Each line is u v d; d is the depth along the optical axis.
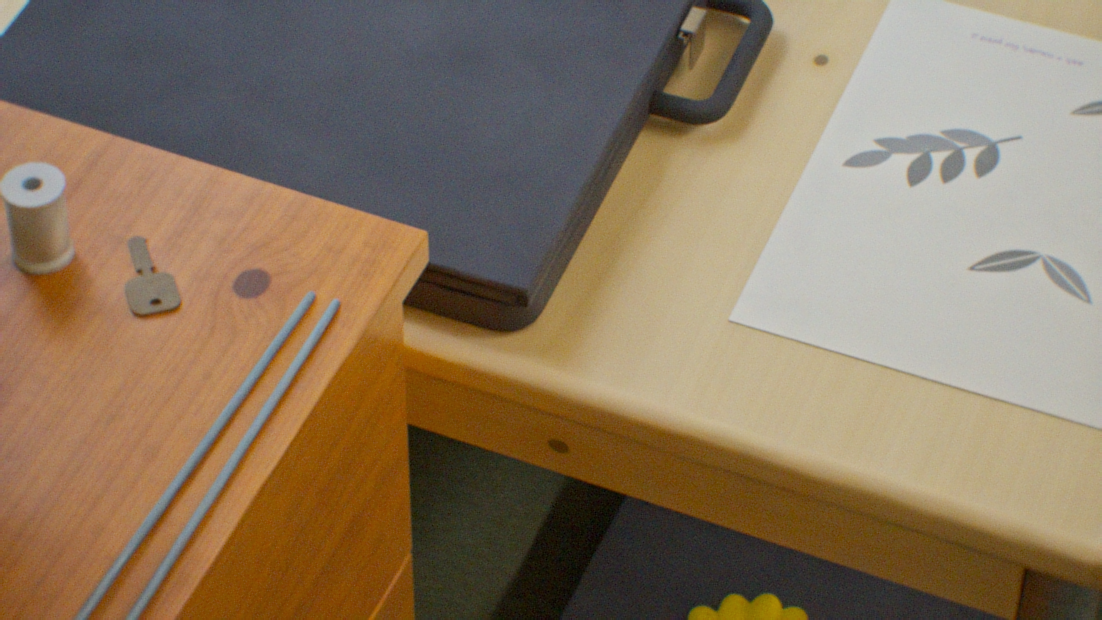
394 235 1.349
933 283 1.557
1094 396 1.501
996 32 1.703
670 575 2.418
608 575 2.417
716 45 1.693
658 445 1.502
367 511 1.426
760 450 1.477
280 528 1.315
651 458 1.585
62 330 1.304
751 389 1.503
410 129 1.579
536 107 1.593
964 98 1.662
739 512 1.586
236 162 1.559
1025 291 1.554
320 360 1.293
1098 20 1.714
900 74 1.676
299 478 1.320
